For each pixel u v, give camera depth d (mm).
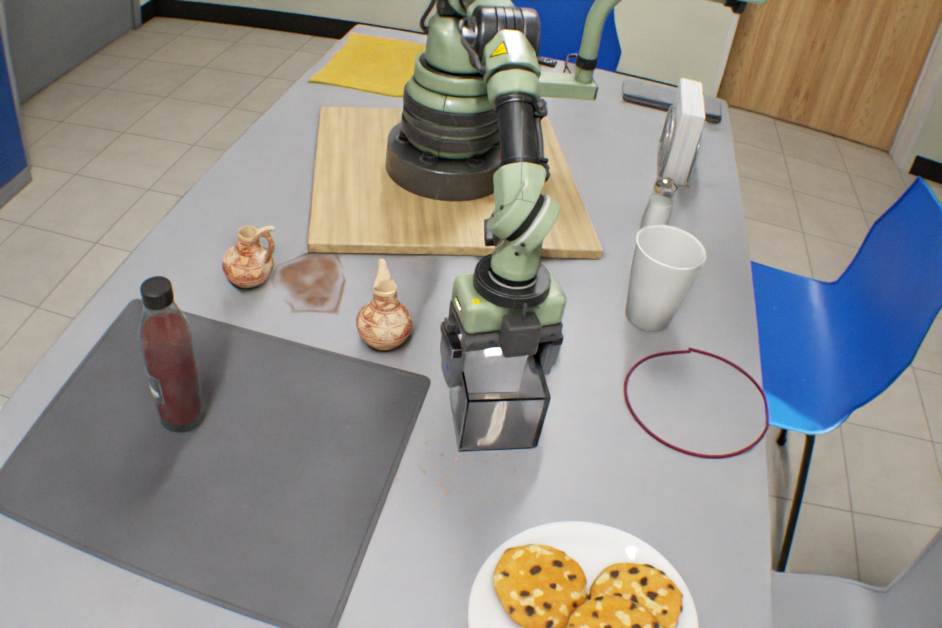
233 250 872
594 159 1235
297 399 780
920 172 3092
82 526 627
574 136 1288
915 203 1251
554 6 1838
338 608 609
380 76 1381
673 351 897
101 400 741
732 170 1274
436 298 928
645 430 800
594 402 827
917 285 1173
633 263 892
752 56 3142
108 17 3089
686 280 863
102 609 571
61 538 613
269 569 628
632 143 1297
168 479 682
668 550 690
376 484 712
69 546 610
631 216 1117
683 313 960
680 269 845
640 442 790
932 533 1615
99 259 2036
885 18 2861
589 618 597
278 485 696
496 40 695
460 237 998
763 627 631
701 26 2970
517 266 666
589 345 895
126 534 630
